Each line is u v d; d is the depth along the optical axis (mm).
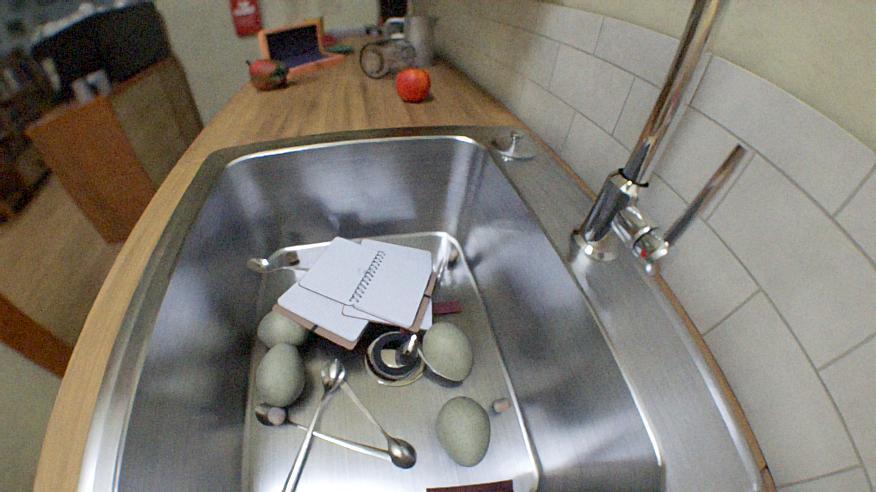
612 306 220
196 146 419
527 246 313
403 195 474
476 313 428
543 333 290
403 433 320
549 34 338
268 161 394
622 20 224
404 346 389
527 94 433
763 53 104
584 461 215
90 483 118
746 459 121
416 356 375
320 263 422
